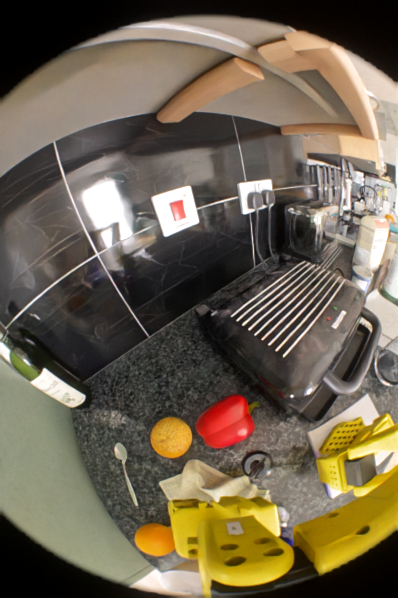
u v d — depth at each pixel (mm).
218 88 91
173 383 320
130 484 162
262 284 316
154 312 399
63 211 184
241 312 272
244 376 269
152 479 176
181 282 408
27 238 158
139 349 402
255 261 547
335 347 195
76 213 201
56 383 222
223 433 184
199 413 266
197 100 122
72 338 288
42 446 142
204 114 210
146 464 199
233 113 227
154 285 366
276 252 603
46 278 211
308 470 146
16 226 134
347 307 229
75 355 306
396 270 261
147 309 383
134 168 220
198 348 373
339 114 121
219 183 334
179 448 201
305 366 184
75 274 247
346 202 893
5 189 84
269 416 236
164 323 433
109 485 157
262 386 236
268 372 202
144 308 377
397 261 250
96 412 283
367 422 153
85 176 177
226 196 363
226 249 446
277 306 263
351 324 214
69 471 150
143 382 331
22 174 95
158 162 237
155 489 161
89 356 332
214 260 439
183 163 264
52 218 176
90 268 262
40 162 107
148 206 275
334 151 567
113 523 95
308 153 450
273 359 205
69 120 76
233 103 172
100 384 339
